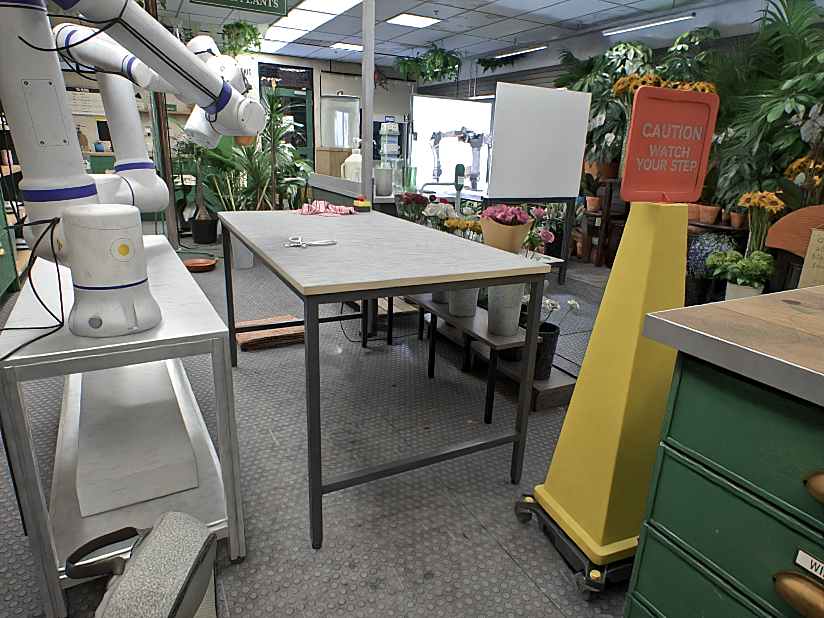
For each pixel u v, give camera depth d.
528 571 1.484
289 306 3.787
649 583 0.939
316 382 1.373
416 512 1.706
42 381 2.494
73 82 8.590
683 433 0.844
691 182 1.288
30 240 1.271
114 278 1.177
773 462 0.723
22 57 1.107
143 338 1.191
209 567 0.963
